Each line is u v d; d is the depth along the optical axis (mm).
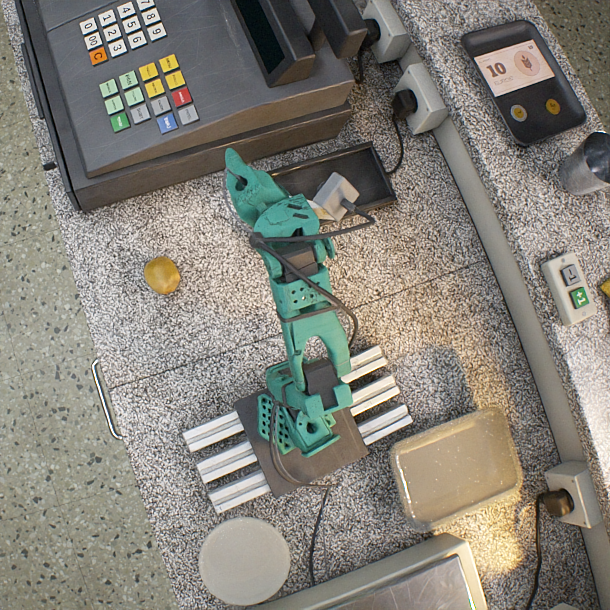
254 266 931
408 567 733
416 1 856
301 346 595
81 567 1647
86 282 925
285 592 808
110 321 910
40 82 899
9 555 1653
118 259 934
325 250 564
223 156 906
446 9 853
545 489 838
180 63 835
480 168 802
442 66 826
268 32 785
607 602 763
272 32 778
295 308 571
